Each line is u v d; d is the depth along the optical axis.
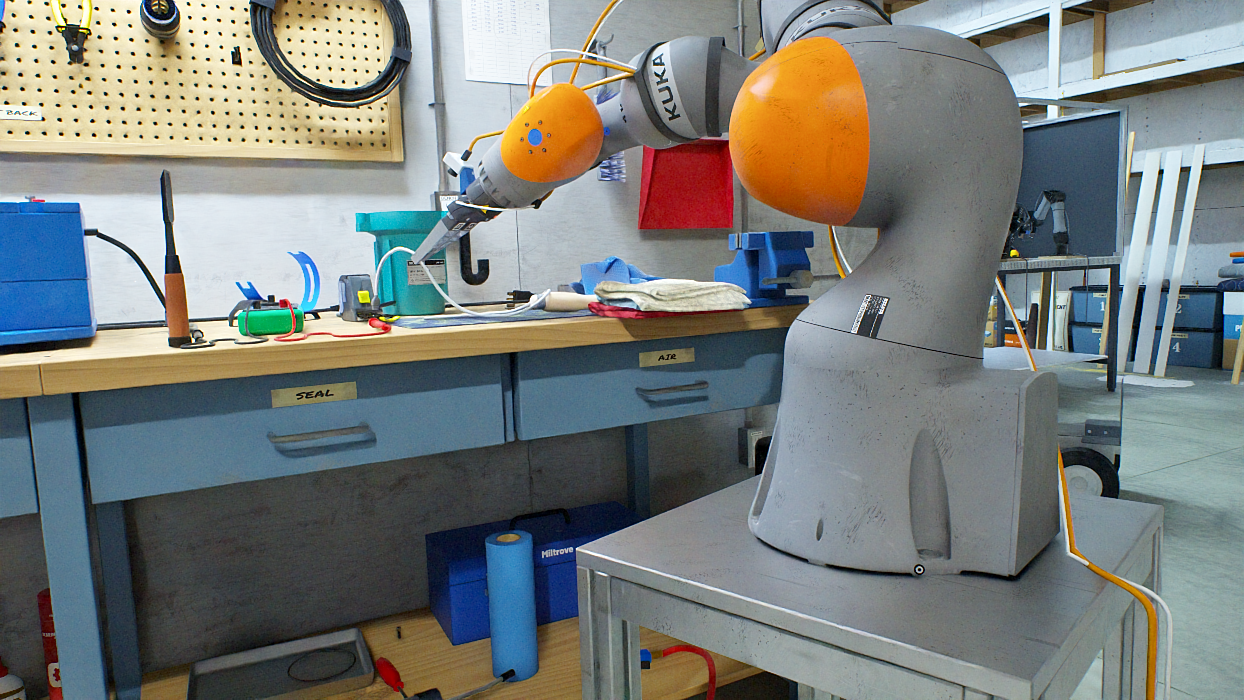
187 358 0.978
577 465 2.093
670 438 2.224
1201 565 2.489
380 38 1.750
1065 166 5.636
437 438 1.205
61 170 1.520
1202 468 3.537
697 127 1.118
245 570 1.730
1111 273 5.358
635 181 2.107
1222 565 2.483
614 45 2.047
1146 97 6.892
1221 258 6.509
